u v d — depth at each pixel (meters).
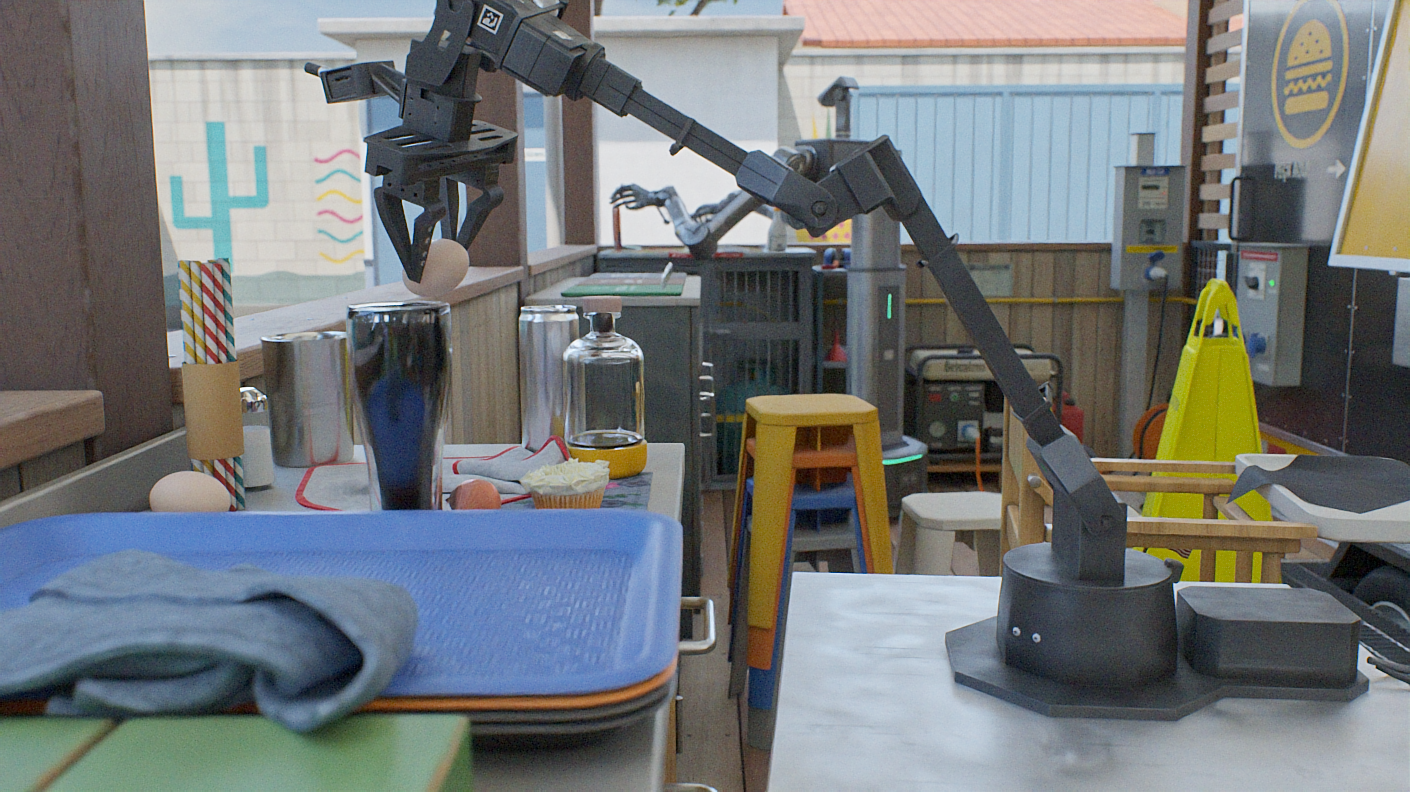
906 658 0.966
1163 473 3.084
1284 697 0.879
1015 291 5.480
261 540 0.784
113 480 0.926
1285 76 4.535
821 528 2.672
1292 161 4.487
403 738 0.431
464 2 0.876
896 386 4.554
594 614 0.657
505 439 2.997
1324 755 0.789
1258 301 4.549
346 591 0.496
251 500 1.013
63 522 0.786
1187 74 5.426
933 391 5.016
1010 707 0.869
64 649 0.457
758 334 4.976
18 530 0.764
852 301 4.456
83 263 0.945
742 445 2.753
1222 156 5.161
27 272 0.945
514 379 3.148
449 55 0.891
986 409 5.126
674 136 0.888
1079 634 0.880
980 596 1.120
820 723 0.844
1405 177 3.485
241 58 12.244
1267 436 4.702
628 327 3.172
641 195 4.667
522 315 1.167
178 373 1.098
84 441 0.963
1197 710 0.860
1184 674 0.904
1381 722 0.839
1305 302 4.398
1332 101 4.199
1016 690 0.876
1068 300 5.451
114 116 0.992
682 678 3.011
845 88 4.524
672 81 9.883
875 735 0.824
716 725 2.733
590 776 0.511
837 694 0.894
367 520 0.791
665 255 4.907
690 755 2.582
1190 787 0.746
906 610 1.082
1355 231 3.704
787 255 4.907
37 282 0.946
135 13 1.030
